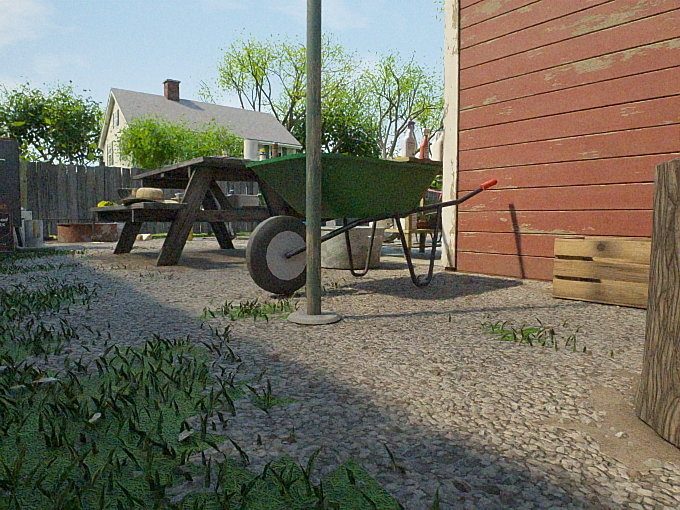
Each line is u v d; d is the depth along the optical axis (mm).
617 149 2045
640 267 1606
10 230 3899
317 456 608
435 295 1923
